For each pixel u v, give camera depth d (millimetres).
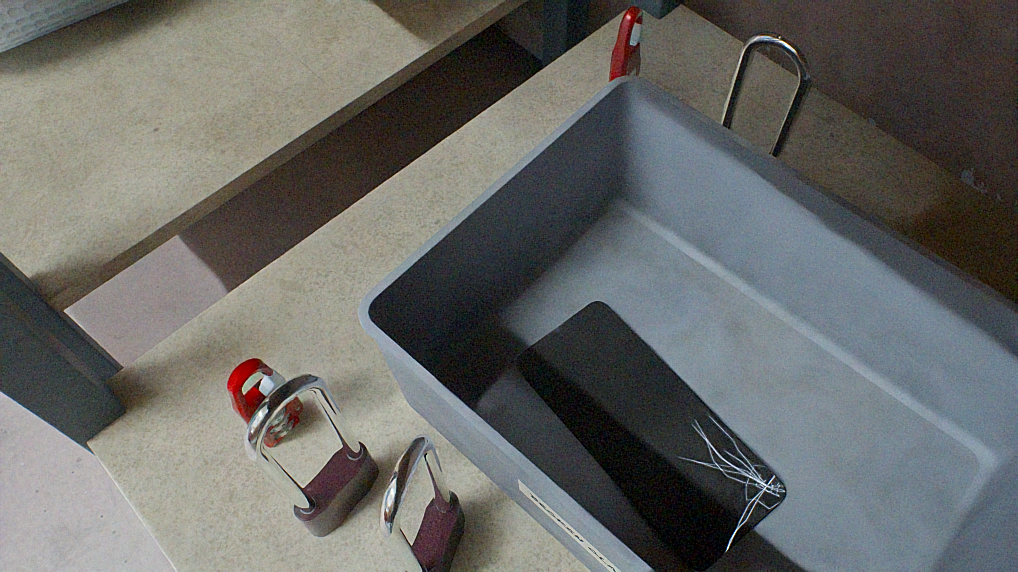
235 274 790
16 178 576
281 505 450
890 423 462
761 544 430
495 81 913
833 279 451
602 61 620
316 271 529
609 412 467
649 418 464
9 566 652
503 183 424
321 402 358
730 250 499
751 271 498
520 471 368
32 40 648
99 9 665
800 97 439
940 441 456
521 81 912
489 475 441
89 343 569
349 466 425
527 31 912
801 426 463
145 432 475
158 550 656
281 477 362
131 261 551
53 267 536
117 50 640
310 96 609
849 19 584
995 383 416
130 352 749
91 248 543
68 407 443
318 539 440
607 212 543
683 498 440
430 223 546
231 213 828
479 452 412
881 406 468
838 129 579
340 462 426
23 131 599
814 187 417
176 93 614
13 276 486
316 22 650
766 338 492
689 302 506
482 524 442
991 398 425
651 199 523
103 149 588
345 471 423
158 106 608
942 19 530
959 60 539
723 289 510
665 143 477
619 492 446
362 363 494
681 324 498
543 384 477
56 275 533
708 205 486
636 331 497
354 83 615
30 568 651
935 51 548
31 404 421
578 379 478
